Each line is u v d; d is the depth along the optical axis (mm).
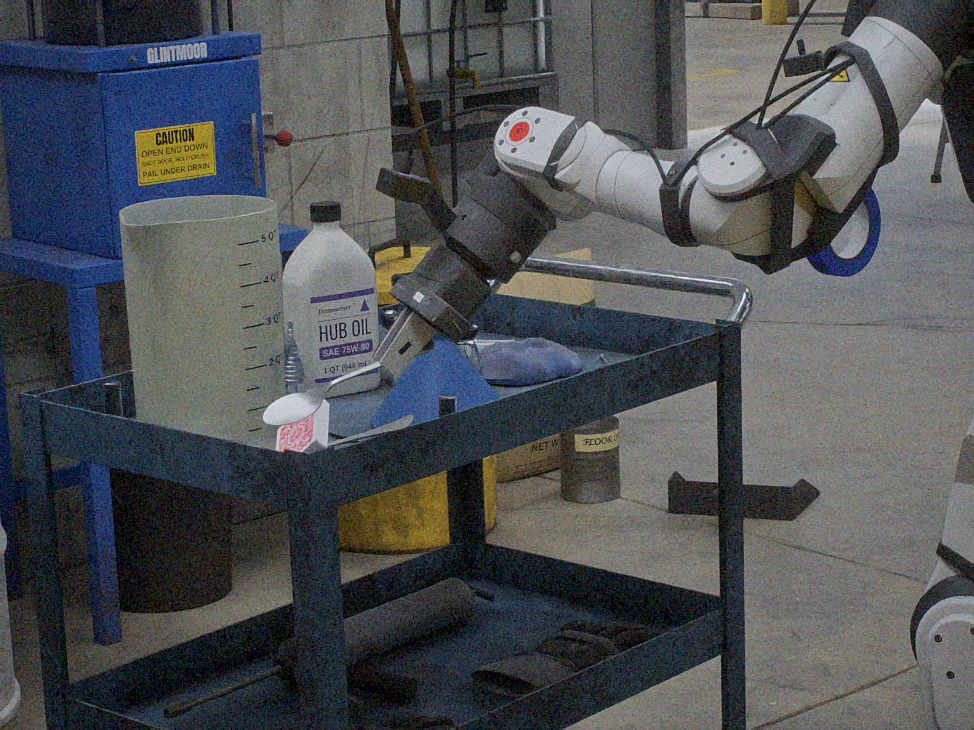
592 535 5018
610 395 2690
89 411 2566
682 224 2209
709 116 11626
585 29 10241
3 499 4692
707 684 4145
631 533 5021
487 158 2392
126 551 4608
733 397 2863
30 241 4583
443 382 2604
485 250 2319
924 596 2548
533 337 3074
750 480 5378
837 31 15586
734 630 2927
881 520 5043
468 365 2631
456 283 2316
